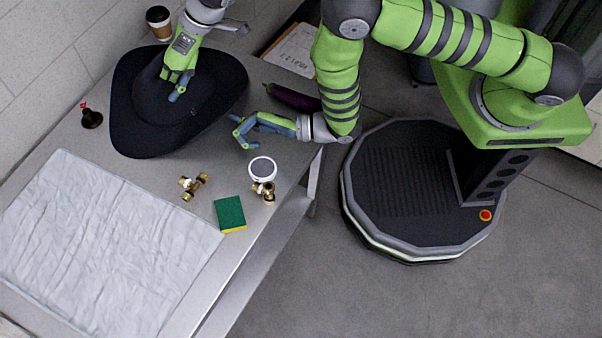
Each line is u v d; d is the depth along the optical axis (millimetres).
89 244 1036
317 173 1594
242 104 1235
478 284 1851
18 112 1084
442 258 1729
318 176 1614
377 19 694
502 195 1766
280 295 1829
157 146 1150
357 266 1890
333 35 743
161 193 1107
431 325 1770
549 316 1779
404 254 1733
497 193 1666
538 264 1890
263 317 1785
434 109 2277
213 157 1156
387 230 1693
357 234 1852
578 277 1859
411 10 698
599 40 931
